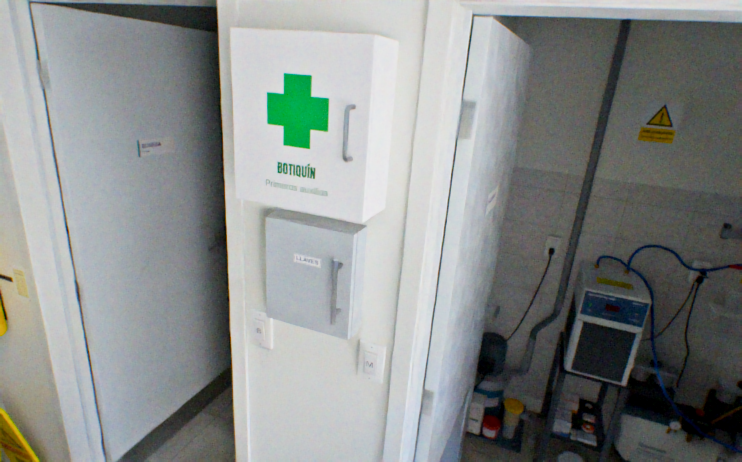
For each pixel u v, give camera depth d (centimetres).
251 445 147.1
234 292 128.4
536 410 282.2
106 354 191.2
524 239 254.7
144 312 206.4
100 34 162.3
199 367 251.1
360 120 86.8
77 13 153.5
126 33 171.7
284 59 88.9
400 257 107.1
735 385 220.3
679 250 227.8
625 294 204.2
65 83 154.2
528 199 247.5
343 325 109.8
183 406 244.5
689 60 204.0
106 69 167.0
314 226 104.8
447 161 102.7
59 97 153.2
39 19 143.7
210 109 221.0
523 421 267.0
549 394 268.1
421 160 97.1
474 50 99.5
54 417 188.4
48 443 196.8
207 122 220.8
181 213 216.2
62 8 148.7
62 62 151.9
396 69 94.4
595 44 215.3
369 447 128.4
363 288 113.5
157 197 200.7
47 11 144.6
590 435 235.8
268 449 144.6
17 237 161.0
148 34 180.7
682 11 76.1
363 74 84.0
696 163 214.4
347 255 103.5
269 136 95.3
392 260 108.1
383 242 107.6
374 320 115.1
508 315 271.4
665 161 218.8
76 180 164.3
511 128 156.0
